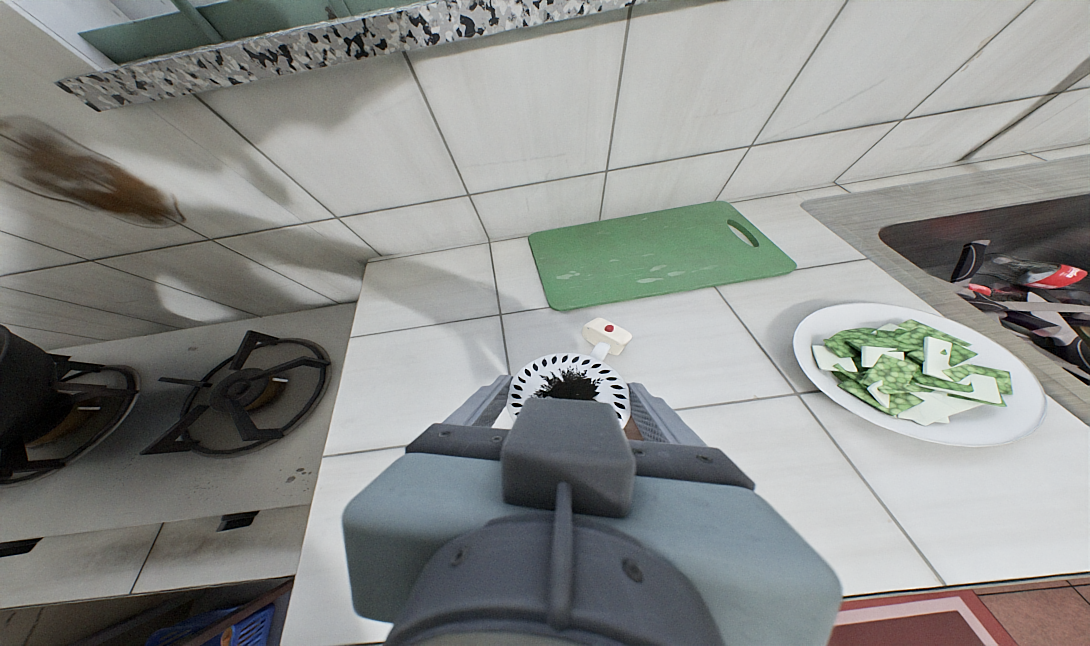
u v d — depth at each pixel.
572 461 0.058
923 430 0.227
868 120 0.338
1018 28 0.264
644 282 0.355
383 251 0.455
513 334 0.347
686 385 0.286
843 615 0.665
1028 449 0.224
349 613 0.219
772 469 0.238
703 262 0.362
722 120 0.314
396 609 0.064
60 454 0.373
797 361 0.286
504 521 0.057
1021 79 0.313
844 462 0.234
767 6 0.226
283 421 0.360
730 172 0.388
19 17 0.184
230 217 0.354
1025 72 0.306
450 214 0.397
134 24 0.206
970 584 0.190
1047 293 0.463
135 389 0.419
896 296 0.313
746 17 0.231
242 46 0.201
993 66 0.295
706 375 0.289
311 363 0.378
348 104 0.254
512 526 0.052
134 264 0.411
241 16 0.209
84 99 0.218
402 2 0.212
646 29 0.231
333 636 0.213
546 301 0.370
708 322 0.324
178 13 0.203
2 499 0.349
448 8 0.196
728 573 0.050
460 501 0.064
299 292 0.538
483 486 0.069
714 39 0.243
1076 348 0.371
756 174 0.398
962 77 0.302
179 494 0.326
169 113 0.244
